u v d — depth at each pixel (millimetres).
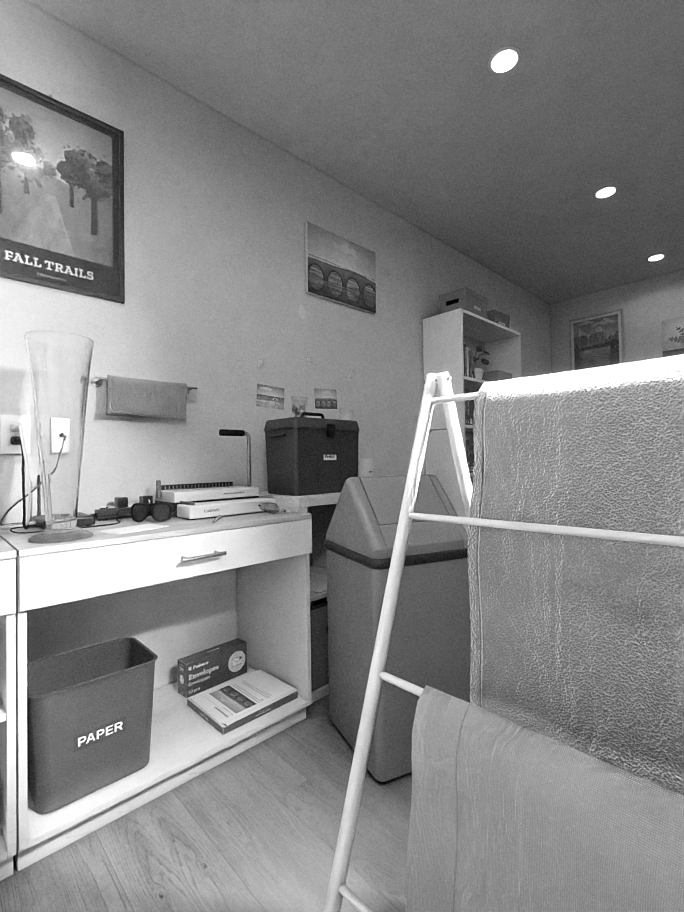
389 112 1911
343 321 2376
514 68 1706
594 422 410
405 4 1458
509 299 3739
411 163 2243
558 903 335
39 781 1044
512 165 2272
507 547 476
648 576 383
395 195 2512
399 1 1449
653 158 2238
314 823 1103
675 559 368
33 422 1409
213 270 1856
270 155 2073
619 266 3510
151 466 1660
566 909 331
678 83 1788
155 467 1670
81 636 1467
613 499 401
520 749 364
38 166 1427
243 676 1652
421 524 1341
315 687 1668
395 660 1242
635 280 3797
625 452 394
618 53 1650
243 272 1956
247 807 1158
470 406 2778
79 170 1509
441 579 1314
